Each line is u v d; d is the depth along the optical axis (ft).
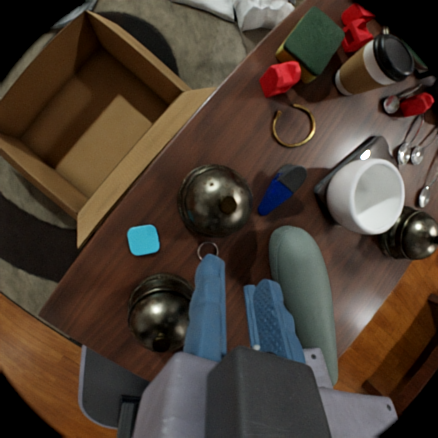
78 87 2.331
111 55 2.345
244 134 1.017
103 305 1.007
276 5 2.389
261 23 2.534
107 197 1.609
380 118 1.149
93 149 2.475
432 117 1.232
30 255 2.507
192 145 0.980
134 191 0.961
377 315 3.781
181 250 1.041
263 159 1.052
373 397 0.335
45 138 2.343
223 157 1.014
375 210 1.090
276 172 1.075
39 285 2.577
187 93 1.832
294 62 0.868
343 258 1.229
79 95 2.348
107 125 2.466
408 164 1.233
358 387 4.021
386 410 0.319
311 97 1.053
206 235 0.909
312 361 0.574
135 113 2.505
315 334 0.988
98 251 0.968
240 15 2.431
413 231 1.077
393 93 1.145
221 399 0.195
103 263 0.979
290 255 0.929
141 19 2.345
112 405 2.107
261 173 1.061
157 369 1.109
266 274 1.147
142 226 0.972
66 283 0.959
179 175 0.988
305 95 1.045
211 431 0.183
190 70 2.559
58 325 0.977
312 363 0.570
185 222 0.974
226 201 0.739
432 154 1.268
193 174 0.936
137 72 2.297
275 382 0.201
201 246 1.057
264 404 0.178
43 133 2.330
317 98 1.059
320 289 0.945
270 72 0.883
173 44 2.470
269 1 2.391
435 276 4.000
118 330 1.038
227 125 0.996
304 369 0.231
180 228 1.024
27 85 1.808
